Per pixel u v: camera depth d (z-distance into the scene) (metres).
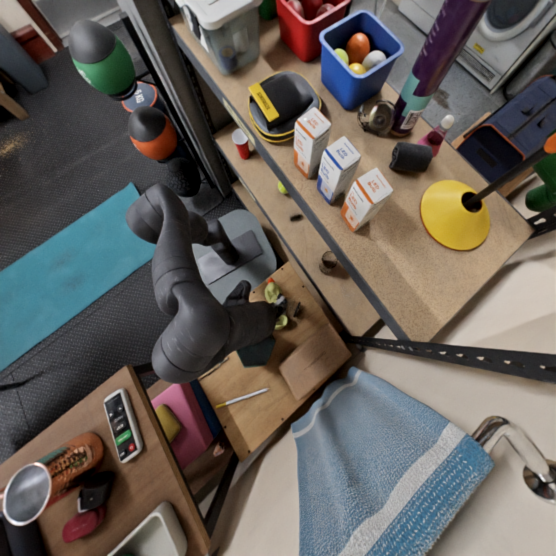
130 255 1.459
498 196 0.531
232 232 1.187
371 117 0.539
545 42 1.532
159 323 1.360
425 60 0.428
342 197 0.529
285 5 0.556
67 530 0.405
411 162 0.506
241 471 0.752
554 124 0.863
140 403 0.481
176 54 0.781
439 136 0.548
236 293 0.423
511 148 0.844
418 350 0.430
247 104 0.599
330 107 0.597
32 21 1.740
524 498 0.201
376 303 0.484
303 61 0.633
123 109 1.770
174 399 0.697
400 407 0.307
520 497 0.204
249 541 0.427
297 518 0.385
